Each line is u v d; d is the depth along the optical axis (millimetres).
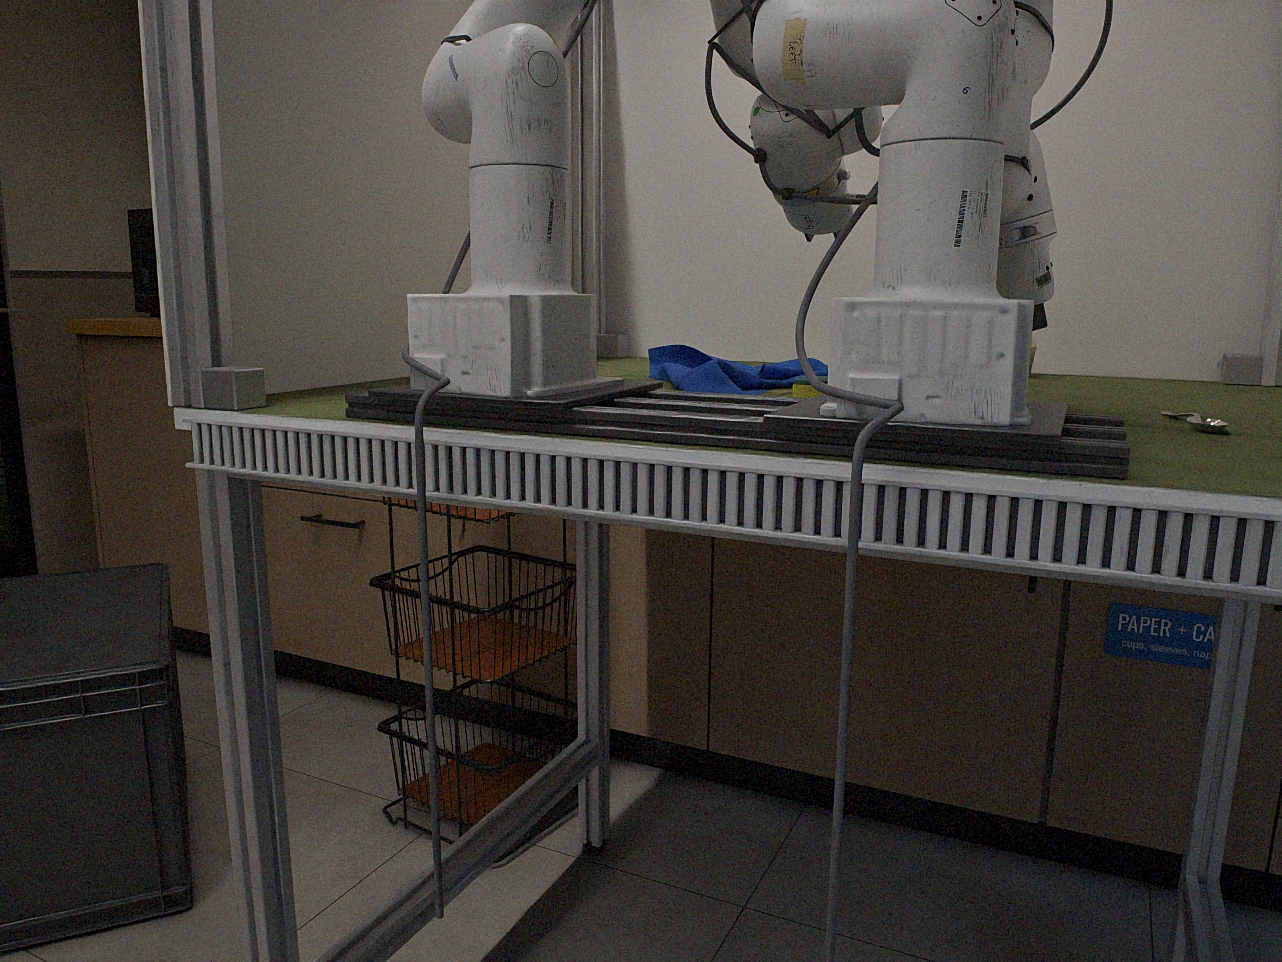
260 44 907
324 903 1517
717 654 1781
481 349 709
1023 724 1553
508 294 714
